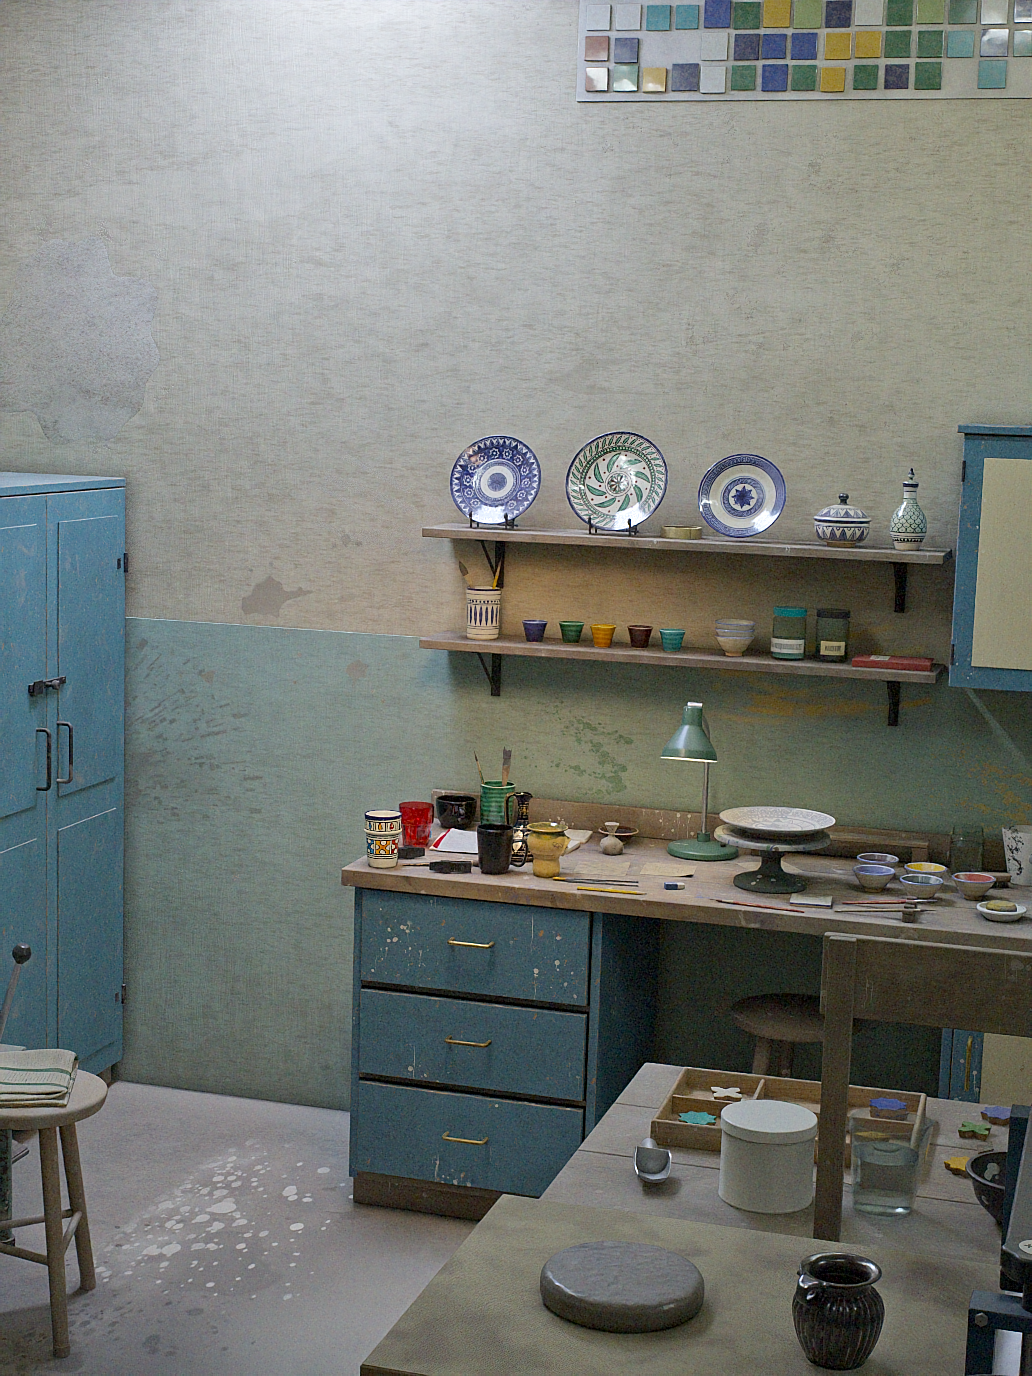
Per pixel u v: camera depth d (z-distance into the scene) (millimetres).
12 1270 4376
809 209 4766
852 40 4687
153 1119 5285
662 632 4848
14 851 4917
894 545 4701
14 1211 4682
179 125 5177
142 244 5246
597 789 5083
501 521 4903
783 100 4752
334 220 5093
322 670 5249
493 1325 2229
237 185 5153
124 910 5497
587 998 4533
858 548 4687
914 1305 2311
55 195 5296
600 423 4969
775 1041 5036
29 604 4902
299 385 5174
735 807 4990
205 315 5222
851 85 4700
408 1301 4288
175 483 5303
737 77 4765
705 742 4590
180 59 5154
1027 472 4449
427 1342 2185
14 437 5417
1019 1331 1882
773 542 4789
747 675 4940
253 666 5302
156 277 5246
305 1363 4005
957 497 4754
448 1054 4627
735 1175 2726
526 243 4964
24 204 5324
